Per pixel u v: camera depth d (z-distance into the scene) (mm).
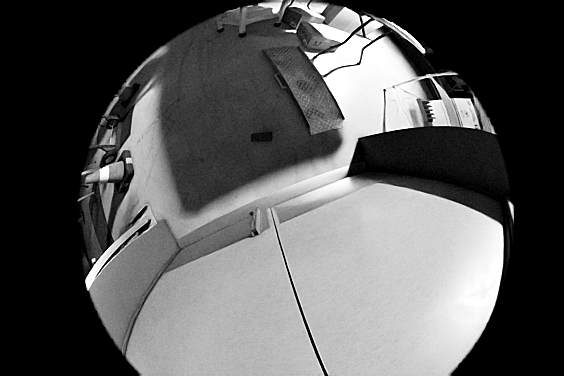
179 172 605
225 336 155
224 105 543
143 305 226
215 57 317
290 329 156
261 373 92
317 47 417
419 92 696
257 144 686
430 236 187
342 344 112
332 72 572
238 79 485
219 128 593
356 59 510
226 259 412
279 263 313
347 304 166
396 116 790
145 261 377
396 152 555
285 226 492
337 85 625
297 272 268
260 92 565
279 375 88
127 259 248
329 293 197
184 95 406
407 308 111
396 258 196
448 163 267
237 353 124
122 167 319
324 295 196
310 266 271
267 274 290
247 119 618
